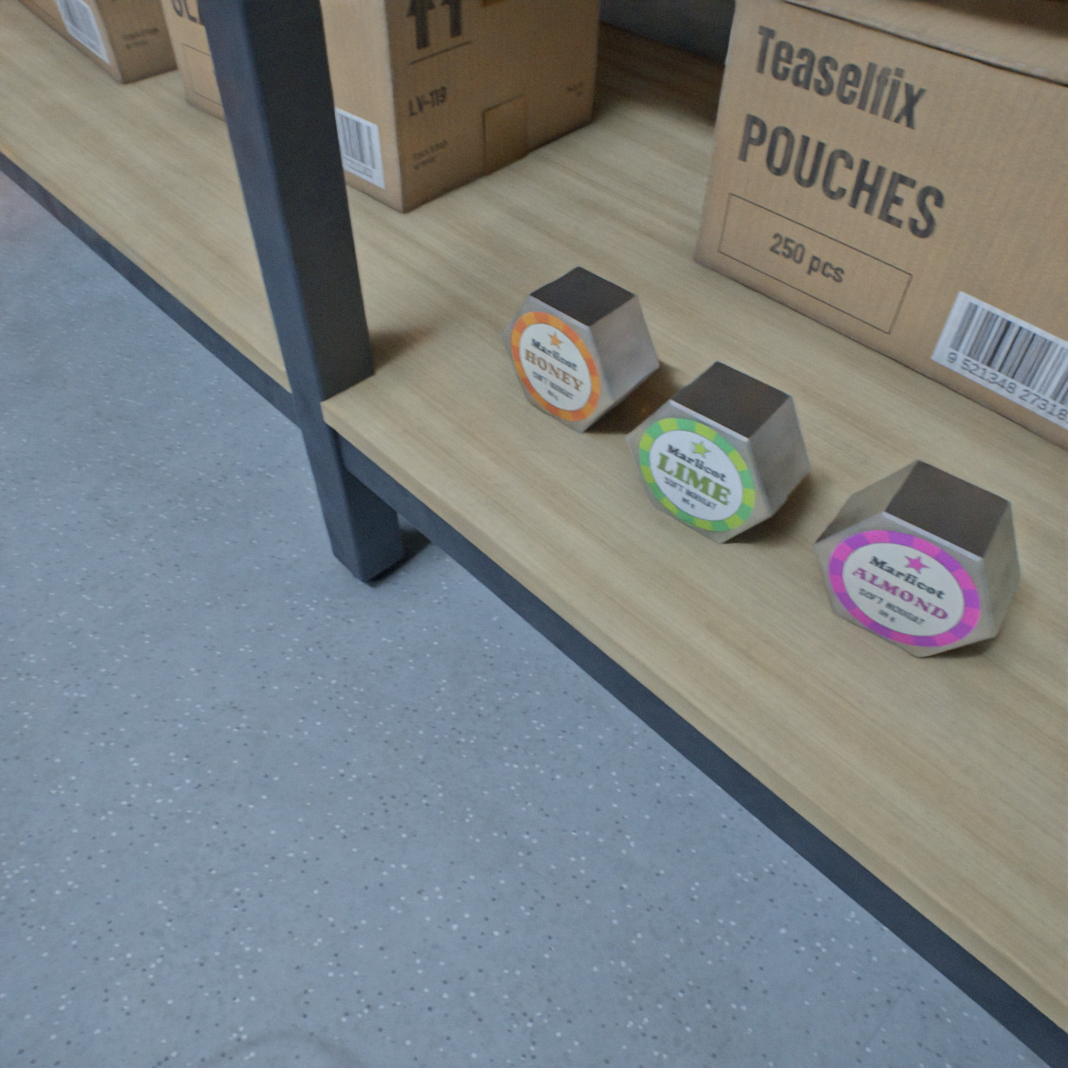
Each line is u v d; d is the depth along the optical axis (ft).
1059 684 1.267
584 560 1.409
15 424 2.510
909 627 1.265
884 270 1.670
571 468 1.549
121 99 2.565
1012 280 1.499
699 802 1.788
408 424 1.618
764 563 1.411
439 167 2.118
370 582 2.148
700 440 1.319
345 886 1.664
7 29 2.900
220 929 1.605
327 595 2.120
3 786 1.777
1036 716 1.231
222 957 1.571
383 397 1.668
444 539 1.623
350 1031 1.496
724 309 1.875
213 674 1.969
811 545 1.438
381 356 1.751
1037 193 1.391
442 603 2.109
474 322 1.832
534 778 1.816
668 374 1.727
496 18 1.992
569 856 1.710
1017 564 1.234
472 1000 1.535
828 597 1.367
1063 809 1.138
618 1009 1.529
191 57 2.374
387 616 2.082
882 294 1.701
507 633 2.054
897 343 1.735
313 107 1.294
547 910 1.642
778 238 1.802
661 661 1.284
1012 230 1.452
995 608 1.171
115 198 2.163
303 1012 1.514
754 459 1.276
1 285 2.985
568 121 2.381
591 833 1.741
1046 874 1.080
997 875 1.080
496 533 1.444
